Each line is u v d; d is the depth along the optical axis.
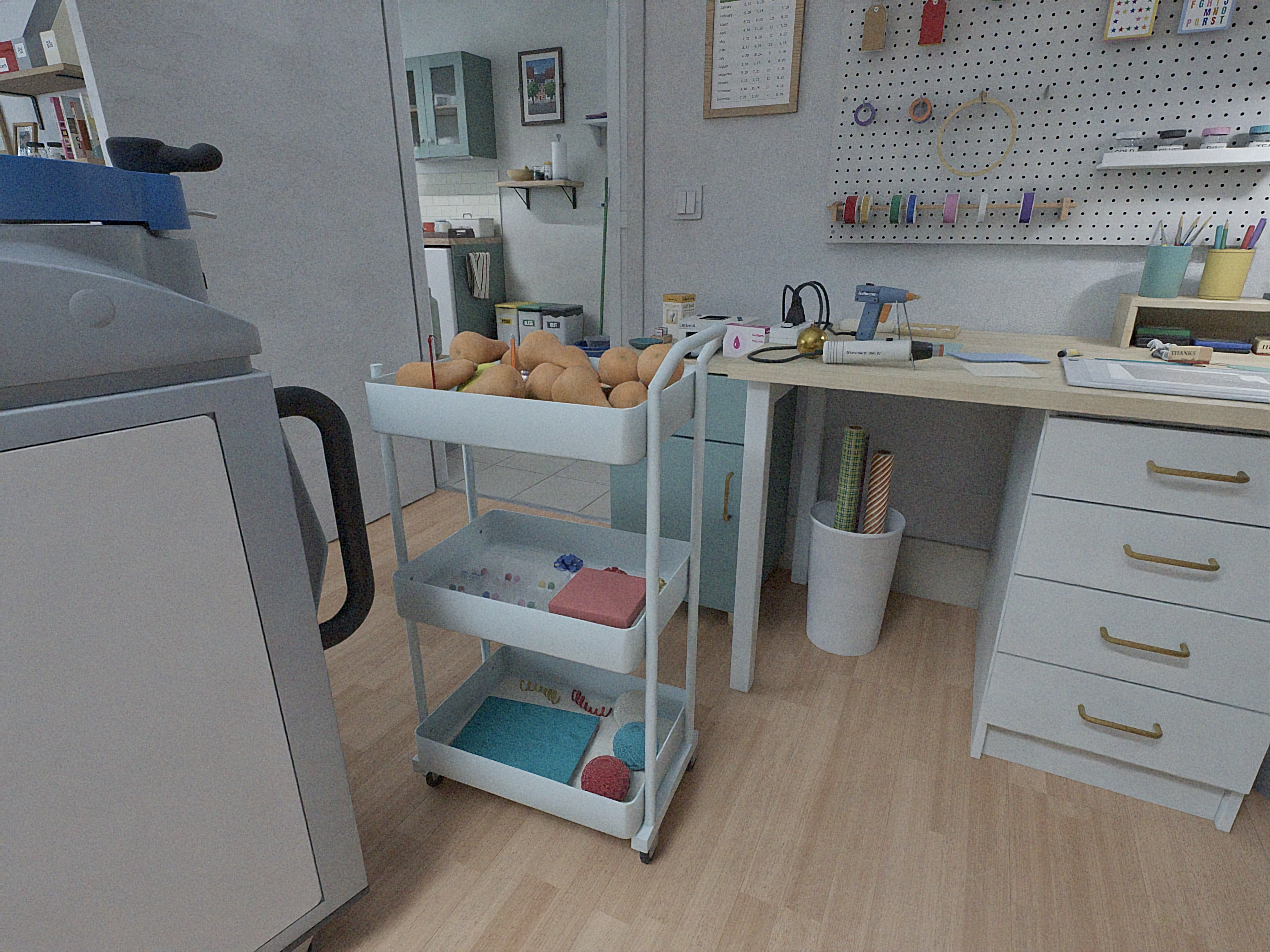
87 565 0.618
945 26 1.483
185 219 0.805
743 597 1.465
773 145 1.748
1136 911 1.051
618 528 1.816
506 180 4.937
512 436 0.894
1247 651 1.071
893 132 1.589
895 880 1.102
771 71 1.687
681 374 0.969
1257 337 1.378
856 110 1.569
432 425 0.940
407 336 2.434
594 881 1.101
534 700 1.379
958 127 1.530
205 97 1.704
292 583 0.772
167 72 1.619
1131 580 1.112
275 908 0.852
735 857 1.142
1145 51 1.354
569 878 1.106
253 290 1.895
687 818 1.218
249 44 1.780
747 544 1.419
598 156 4.571
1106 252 1.513
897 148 1.596
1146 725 1.172
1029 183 1.505
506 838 1.179
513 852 1.152
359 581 0.854
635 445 0.845
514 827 1.200
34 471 0.574
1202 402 0.987
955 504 1.829
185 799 0.735
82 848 0.669
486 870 1.120
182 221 0.797
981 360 1.269
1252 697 1.088
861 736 1.412
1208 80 1.327
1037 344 1.468
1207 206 1.386
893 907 1.058
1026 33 1.426
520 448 0.896
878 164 1.623
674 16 1.756
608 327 4.946
